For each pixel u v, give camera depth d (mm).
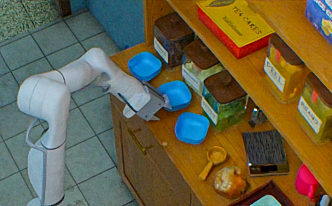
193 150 1958
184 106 2015
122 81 1718
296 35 1335
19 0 3526
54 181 1560
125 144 2480
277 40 1503
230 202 1857
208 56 1937
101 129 3015
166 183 2168
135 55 2172
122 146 2532
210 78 1892
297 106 1595
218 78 1890
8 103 3142
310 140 1540
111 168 2902
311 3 1314
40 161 1506
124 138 2452
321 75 1278
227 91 1862
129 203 2804
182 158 1946
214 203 1860
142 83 1800
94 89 3142
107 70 1662
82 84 1560
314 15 1325
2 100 3155
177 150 1962
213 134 1982
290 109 1592
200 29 1754
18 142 3016
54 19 3420
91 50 1648
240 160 1927
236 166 1917
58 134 1447
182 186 2014
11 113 3108
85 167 2915
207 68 1922
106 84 1694
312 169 1502
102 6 3194
